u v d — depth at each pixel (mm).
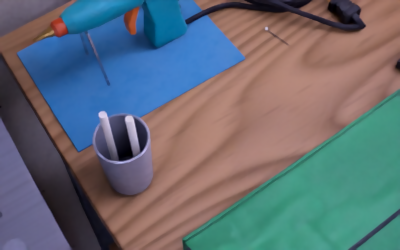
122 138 593
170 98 654
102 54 686
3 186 207
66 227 1175
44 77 672
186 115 646
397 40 693
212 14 715
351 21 707
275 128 636
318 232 519
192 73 670
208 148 625
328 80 665
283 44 691
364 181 542
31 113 874
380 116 576
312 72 671
